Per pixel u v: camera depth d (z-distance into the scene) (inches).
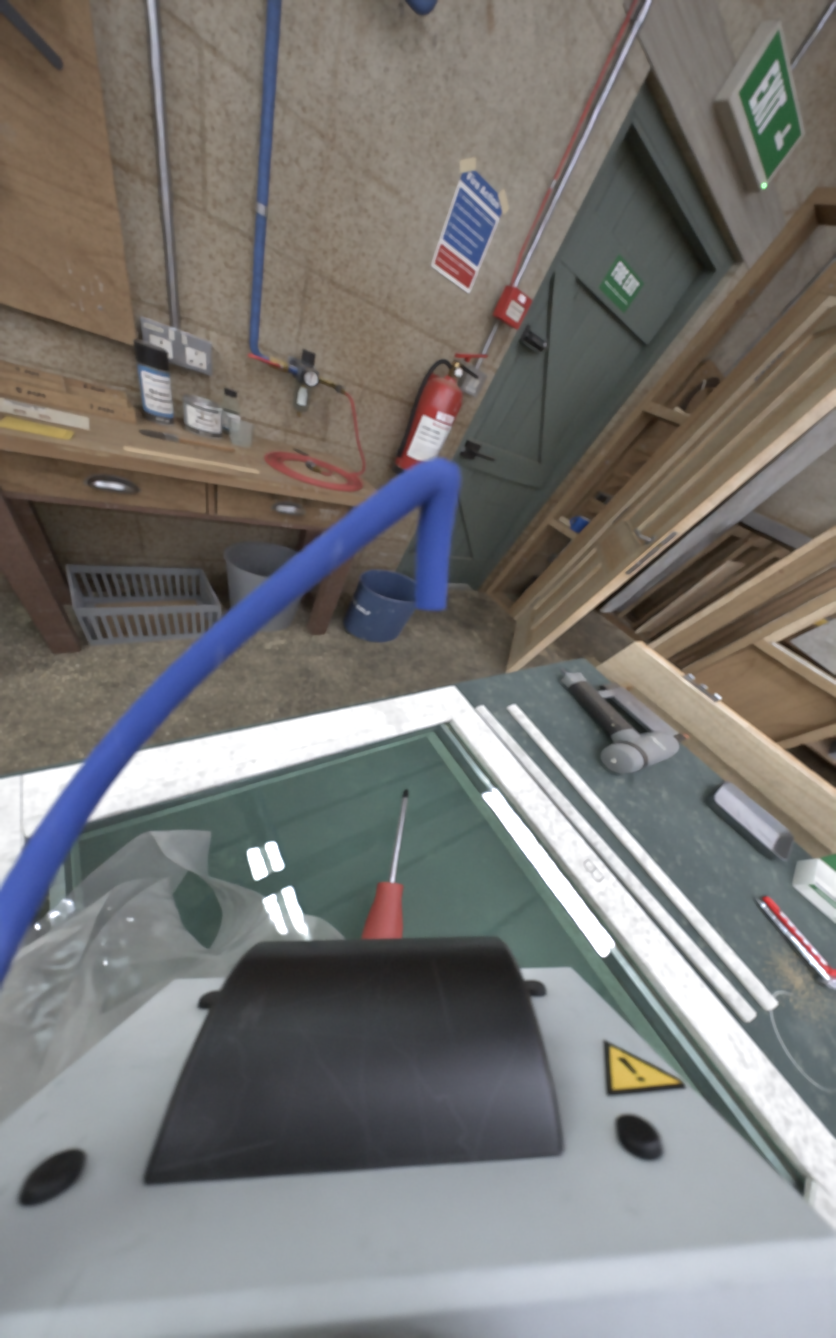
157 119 26.14
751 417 50.60
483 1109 2.10
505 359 53.13
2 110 23.50
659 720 26.78
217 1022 2.37
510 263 42.55
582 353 60.08
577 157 36.65
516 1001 2.58
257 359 38.45
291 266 35.57
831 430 83.59
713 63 35.38
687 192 44.69
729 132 39.96
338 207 33.58
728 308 58.05
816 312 51.25
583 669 30.84
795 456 87.72
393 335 43.92
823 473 95.61
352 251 36.40
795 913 19.06
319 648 65.63
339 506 46.19
